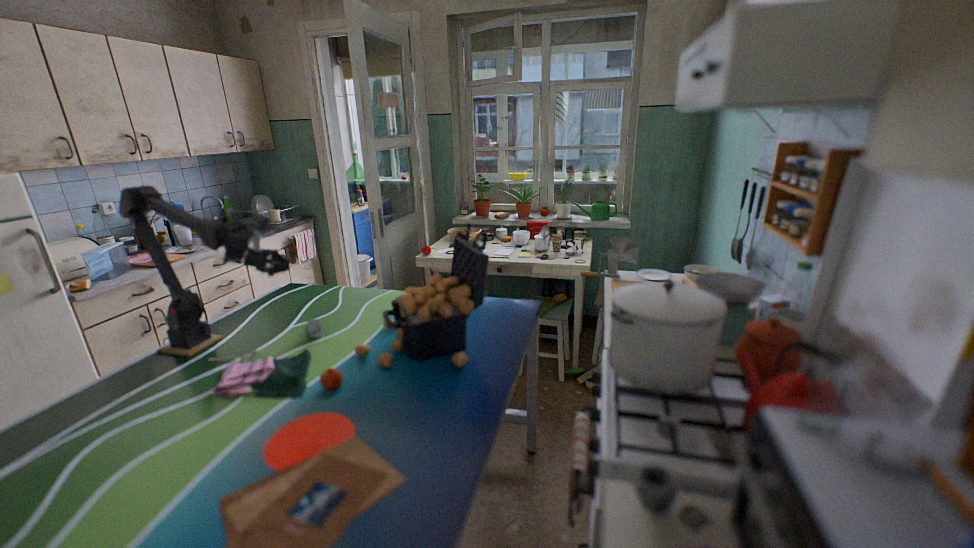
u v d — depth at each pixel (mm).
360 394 1273
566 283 3168
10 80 1959
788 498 547
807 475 551
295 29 3199
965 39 426
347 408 1211
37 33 2041
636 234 3075
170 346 1571
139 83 2499
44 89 2079
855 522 486
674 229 2998
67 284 2156
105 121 2341
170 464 1027
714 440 1004
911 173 490
